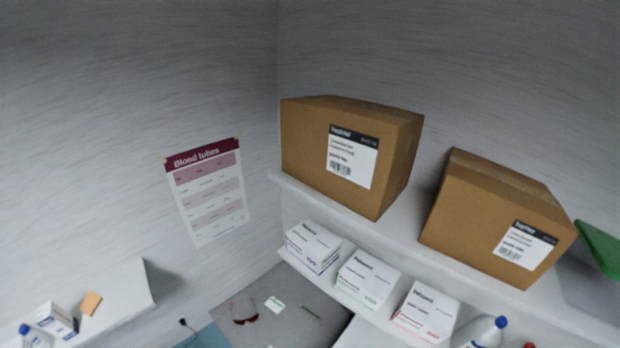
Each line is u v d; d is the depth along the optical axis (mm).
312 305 950
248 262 980
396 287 562
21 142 136
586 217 164
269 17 581
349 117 336
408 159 400
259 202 904
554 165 219
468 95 330
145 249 504
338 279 545
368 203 369
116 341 394
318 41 544
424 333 367
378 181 337
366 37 442
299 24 562
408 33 366
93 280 338
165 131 477
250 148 763
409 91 428
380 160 320
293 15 560
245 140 730
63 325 150
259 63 643
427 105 410
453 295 491
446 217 269
